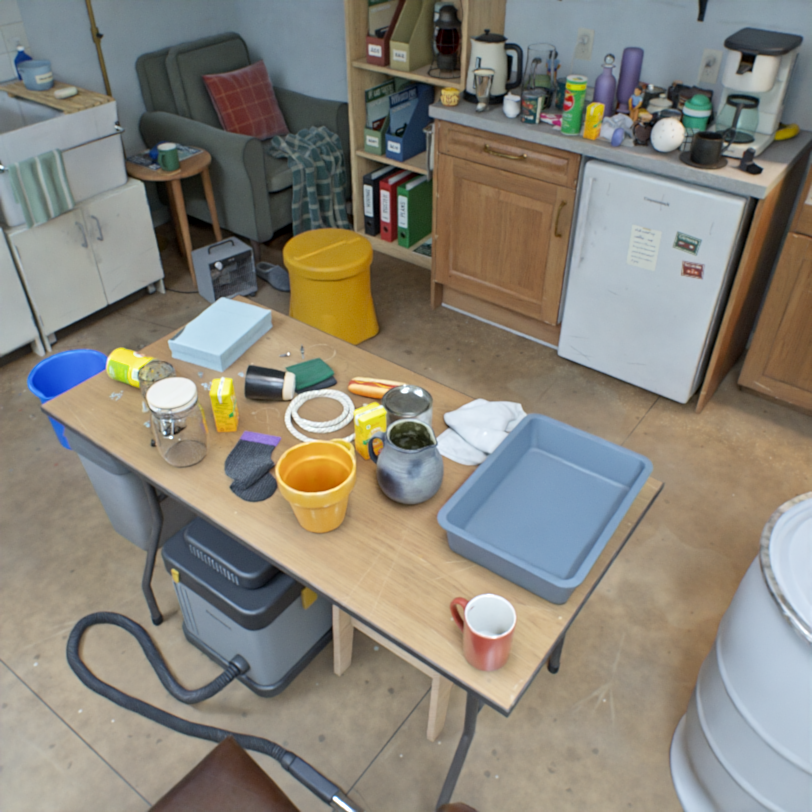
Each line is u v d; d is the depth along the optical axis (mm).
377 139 3492
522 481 1512
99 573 2255
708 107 2453
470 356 3138
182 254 3801
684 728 1844
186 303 3454
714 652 1569
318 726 1887
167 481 1513
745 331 3011
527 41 3102
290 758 1782
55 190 2832
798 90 2605
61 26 3271
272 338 1912
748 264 2492
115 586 2218
